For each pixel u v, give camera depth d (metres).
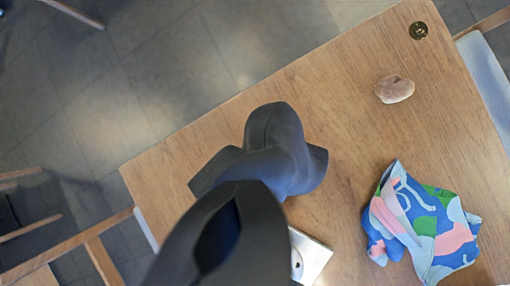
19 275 0.464
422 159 0.343
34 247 1.609
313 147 0.323
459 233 0.322
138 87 1.268
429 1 0.318
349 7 1.001
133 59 1.258
